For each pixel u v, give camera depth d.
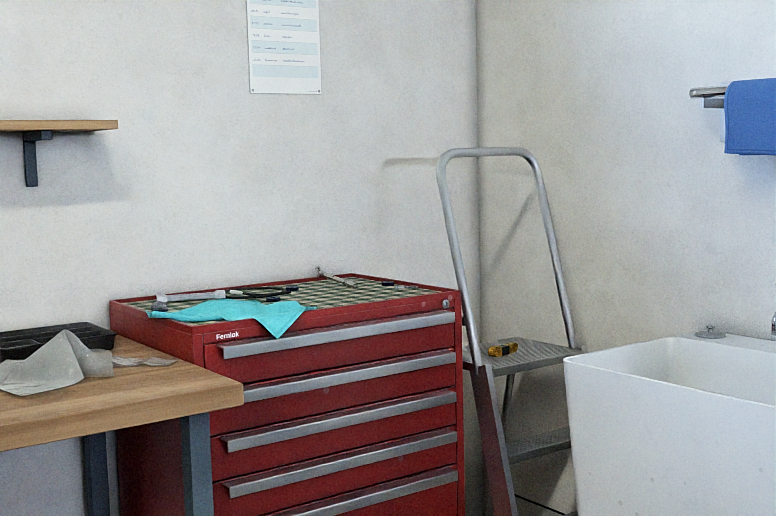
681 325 2.340
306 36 2.517
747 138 2.017
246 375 1.949
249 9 2.417
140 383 1.716
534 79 2.673
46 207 2.166
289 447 2.020
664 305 2.376
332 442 2.082
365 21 2.624
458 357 2.273
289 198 2.527
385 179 2.701
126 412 1.576
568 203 2.609
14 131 2.068
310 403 2.042
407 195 2.750
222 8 2.378
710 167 2.236
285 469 2.005
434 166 2.799
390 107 2.693
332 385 2.030
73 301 2.217
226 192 2.421
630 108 2.411
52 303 2.190
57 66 2.158
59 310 2.200
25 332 2.094
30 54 2.122
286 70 2.490
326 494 2.083
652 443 1.826
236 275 2.454
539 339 2.744
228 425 1.933
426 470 2.251
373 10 2.636
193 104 2.352
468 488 2.968
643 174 2.395
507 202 2.804
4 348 1.886
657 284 2.388
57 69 2.158
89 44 2.195
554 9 2.590
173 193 2.339
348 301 2.195
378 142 2.678
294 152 2.526
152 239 2.317
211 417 1.910
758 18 2.105
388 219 2.718
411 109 2.736
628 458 1.881
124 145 2.260
